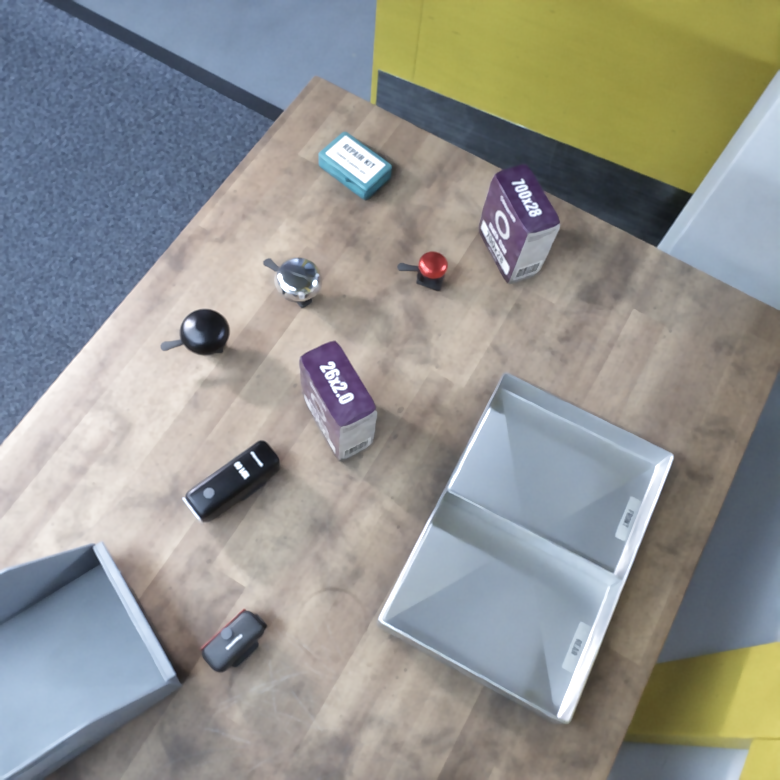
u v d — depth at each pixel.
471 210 0.998
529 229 0.860
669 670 1.000
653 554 0.840
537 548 0.831
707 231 1.288
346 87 2.096
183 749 0.741
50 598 0.782
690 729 0.850
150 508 0.827
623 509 0.853
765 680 0.752
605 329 0.943
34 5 2.141
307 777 0.738
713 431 0.900
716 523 1.213
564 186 1.852
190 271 0.940
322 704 0.763
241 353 0.902
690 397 0.915
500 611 0.804
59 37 2.103
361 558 0.820
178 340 0.865
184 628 0.783
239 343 0.907
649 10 1.388
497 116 1.754
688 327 0.951
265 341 0.910
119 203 1.912
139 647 0.769
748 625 0.911
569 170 1.801
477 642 0.790
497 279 0.961
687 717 0.873
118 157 1.964
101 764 0.732
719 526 1.192
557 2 1.452
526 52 1.576
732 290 0.975
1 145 1.957
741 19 1.332
